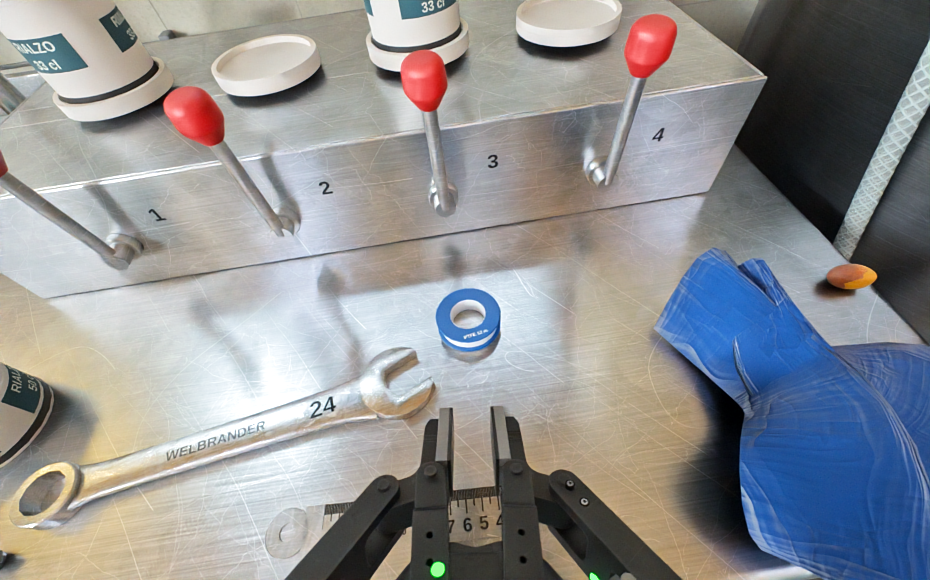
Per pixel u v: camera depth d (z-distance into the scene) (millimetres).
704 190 382
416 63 223
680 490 237
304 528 241
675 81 304
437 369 298
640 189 370
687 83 301
